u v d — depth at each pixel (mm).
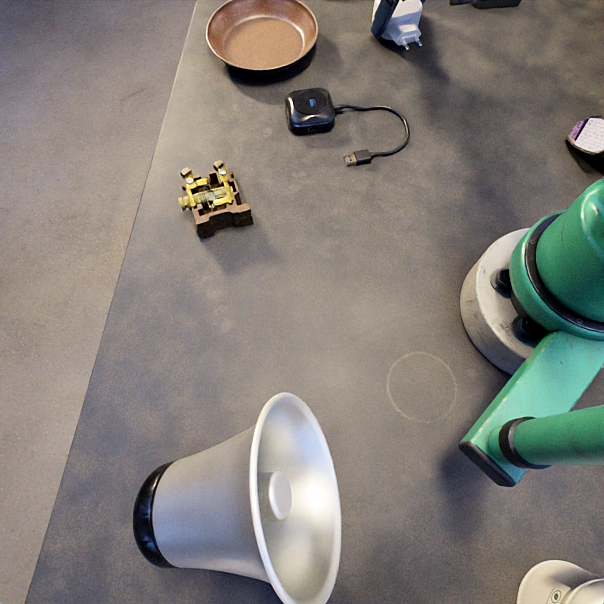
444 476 364
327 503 316
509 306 373
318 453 327
